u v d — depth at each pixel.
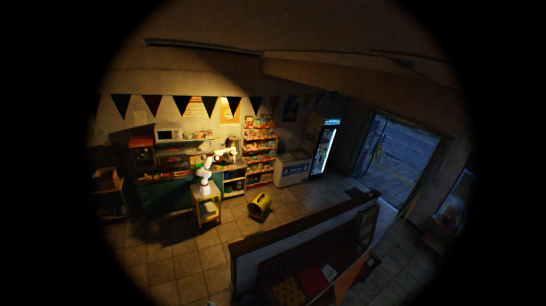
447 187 3.244
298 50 1.200
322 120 4.244
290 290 2.051
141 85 2.555
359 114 4.951
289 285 2.107
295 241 2.124
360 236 2.935
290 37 0.771
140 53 2.331
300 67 2.448
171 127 2.846
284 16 0.455
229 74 3.191
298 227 2.048
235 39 1.111
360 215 2.710
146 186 2.799
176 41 1.511
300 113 4.505
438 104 1.146
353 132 5.205
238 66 3.213
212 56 2.907
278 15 0.454
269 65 3.185
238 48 1.832
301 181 4.879
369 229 3.058
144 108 2.735
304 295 2.029
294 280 2.200
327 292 2.130
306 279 2.208
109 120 2.505
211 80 3.095
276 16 0.466
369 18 0.338
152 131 2.971
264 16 0.482
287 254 2.046
